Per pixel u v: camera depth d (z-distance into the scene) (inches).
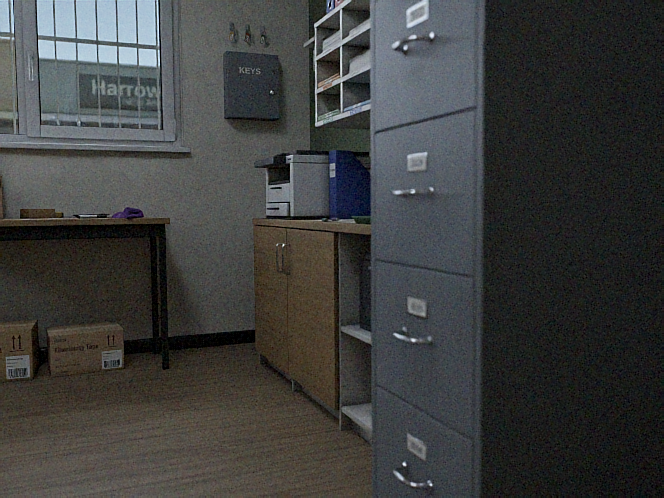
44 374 119.01
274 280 112.08
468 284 47.66
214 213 140.63
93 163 130.31
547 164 47.77
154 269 134.11
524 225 47.29
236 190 142.24
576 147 48.76
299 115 146.90
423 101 52.78
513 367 47.71
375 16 60.39
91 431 88.41
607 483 52.21
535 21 46.54
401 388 58.09
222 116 140.00
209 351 136.92
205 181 139.43
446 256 50.33
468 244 47.48
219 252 141.61
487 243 46.09
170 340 138.08
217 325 142.45
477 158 46.07
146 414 95.50
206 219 140.03
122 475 73.79
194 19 136.38
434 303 52.26
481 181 45.71
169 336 138.46
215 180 140.27
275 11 143.18
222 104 139.83
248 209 143.58
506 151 46.24
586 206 49.51
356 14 96.44
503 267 46.78
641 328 52.62
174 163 136.61
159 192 135.77
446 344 50.77
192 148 137.89
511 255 47.00
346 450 80.80
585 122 48.95
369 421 81.50
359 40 93.13
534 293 48.05
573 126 48.52
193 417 93.96
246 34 139.53
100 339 120.20
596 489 51.77
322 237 89.87
